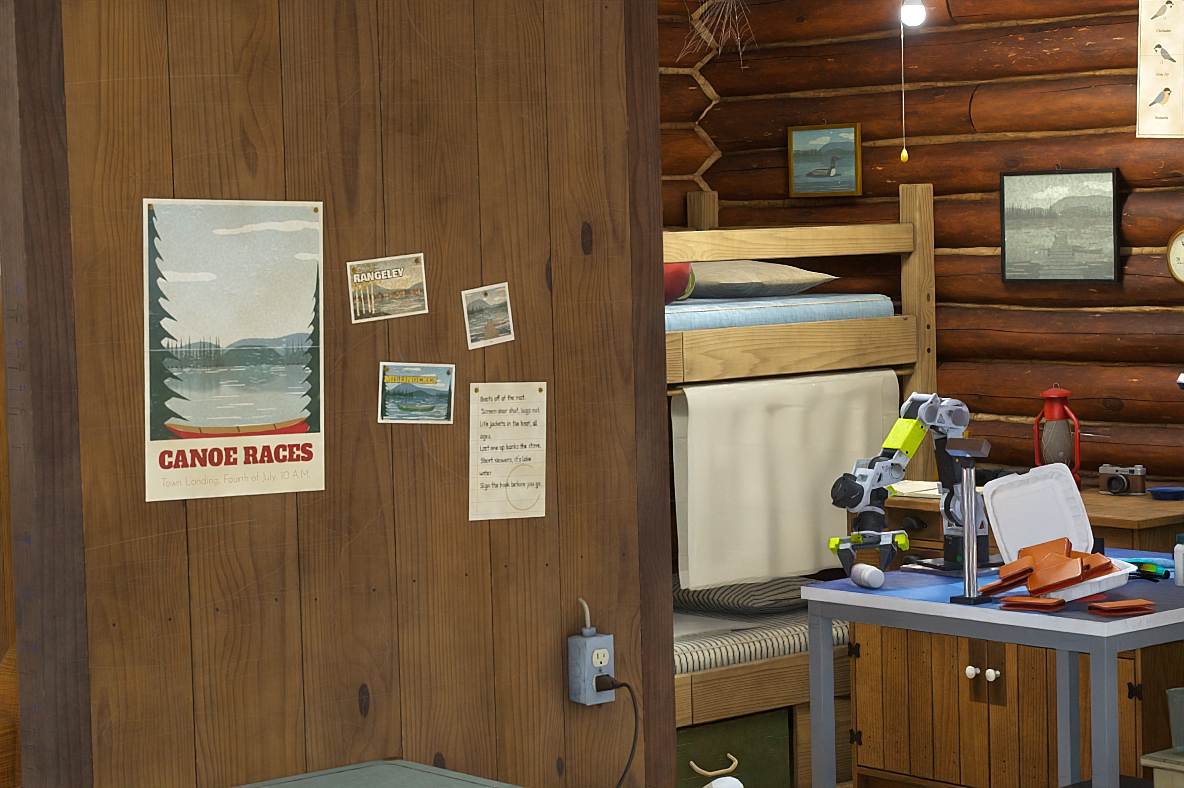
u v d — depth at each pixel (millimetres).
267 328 3871
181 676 3799
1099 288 7560
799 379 7638
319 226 3923
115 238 3706
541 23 4181
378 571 4015
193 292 3788
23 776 3717
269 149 3864
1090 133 7598
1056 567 5344
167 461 3770
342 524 3969
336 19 3932
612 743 4327
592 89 4253
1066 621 5155
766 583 8015
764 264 8029
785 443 8560
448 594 4101
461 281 4097
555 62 4202
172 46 3754
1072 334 7639
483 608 4146
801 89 8438
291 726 3923
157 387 3756
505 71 4139
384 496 4017
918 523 7327
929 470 7963
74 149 3660
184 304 3779
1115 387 7538
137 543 3745
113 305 3708
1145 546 6796
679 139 8672
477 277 4117
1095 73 7572
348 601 3981
